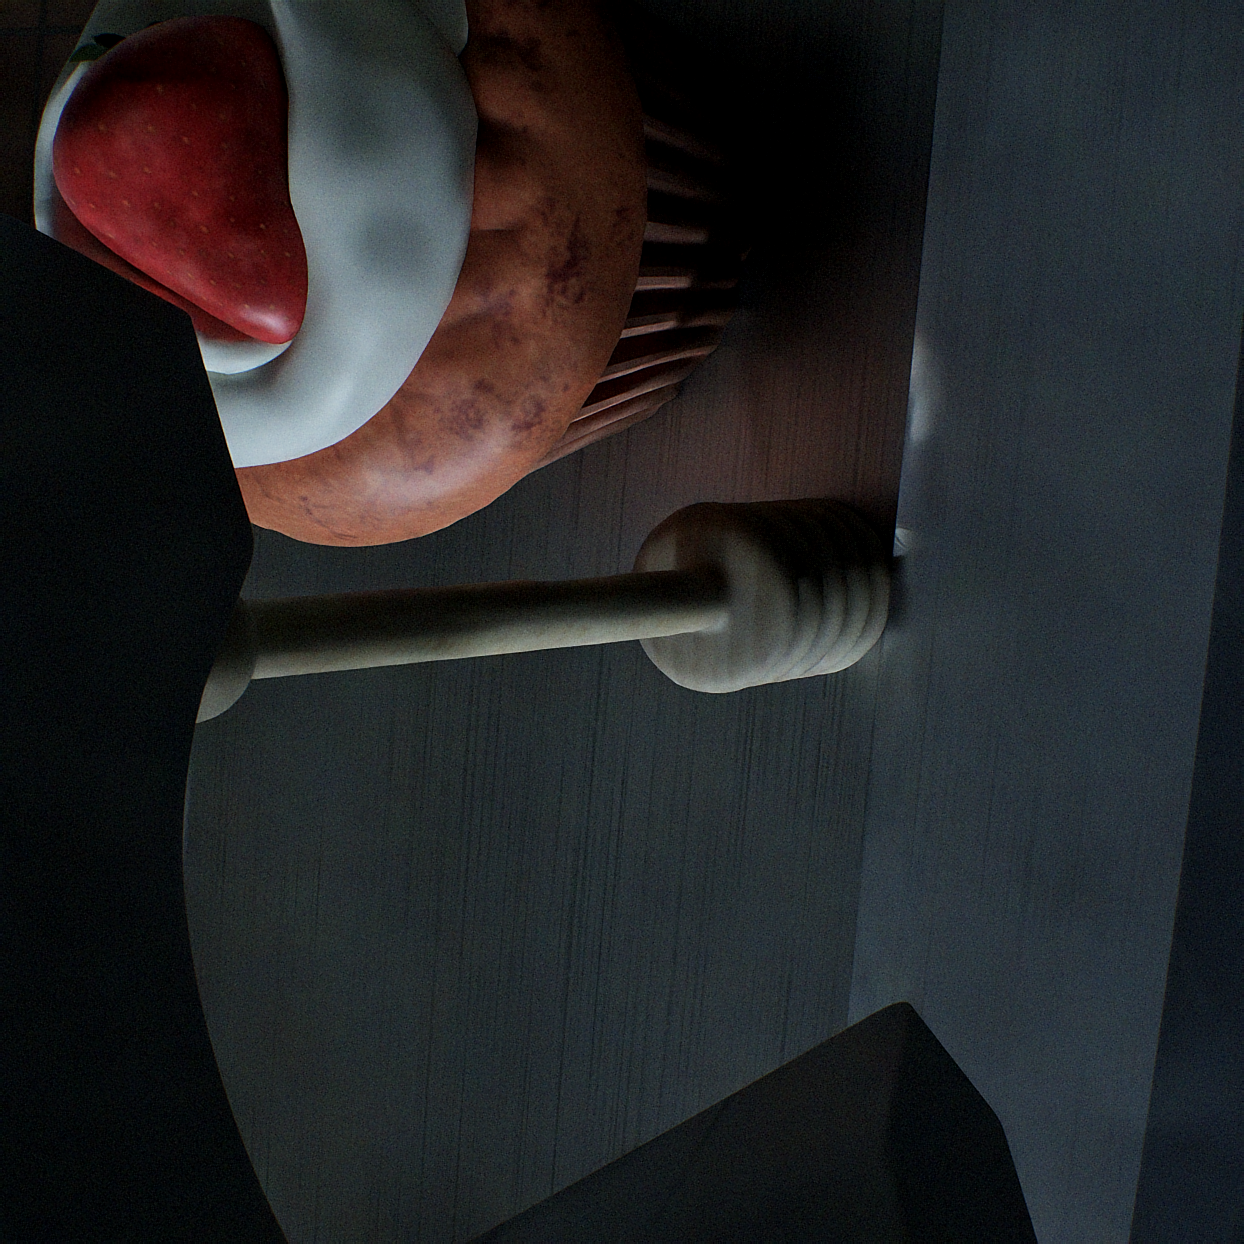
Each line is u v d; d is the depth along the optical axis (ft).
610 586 0.735
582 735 0.933
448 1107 0.985
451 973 0.979
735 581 0.790
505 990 0.963
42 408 0.395
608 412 0.837
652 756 0.915
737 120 0.874
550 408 0.755
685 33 0.884
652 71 0.804
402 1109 0.999
